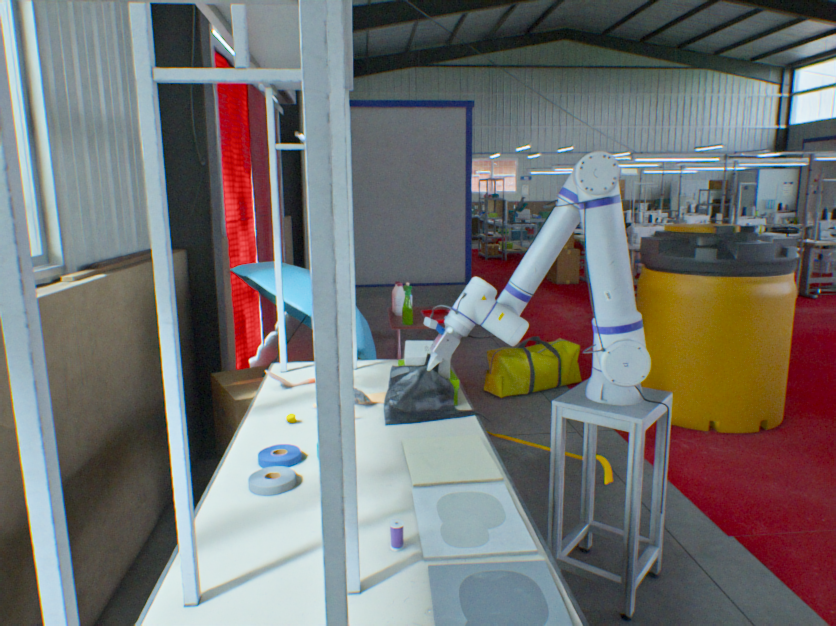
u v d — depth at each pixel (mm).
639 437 2038
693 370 3845
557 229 2104
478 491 1543
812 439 3729
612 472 3323
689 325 3817
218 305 3444
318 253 613
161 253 1013
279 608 1128
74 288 2092
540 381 4609
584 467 2521
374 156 9599
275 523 1420
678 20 16724
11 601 1676
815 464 3391
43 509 636
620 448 3631
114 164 2814
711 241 3828
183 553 1115
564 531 2751
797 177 18993
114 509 2371
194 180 3381
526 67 18758
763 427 3903
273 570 1242
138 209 3103
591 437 2481
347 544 1145
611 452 3577
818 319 7154
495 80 18840
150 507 2762
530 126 19100
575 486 3169
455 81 18735
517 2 13393
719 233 3987
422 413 2080
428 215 9849
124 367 2508
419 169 9701
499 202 14234
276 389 2394
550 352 4720
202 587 1191
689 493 3081
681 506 2958
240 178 5313
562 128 19303
